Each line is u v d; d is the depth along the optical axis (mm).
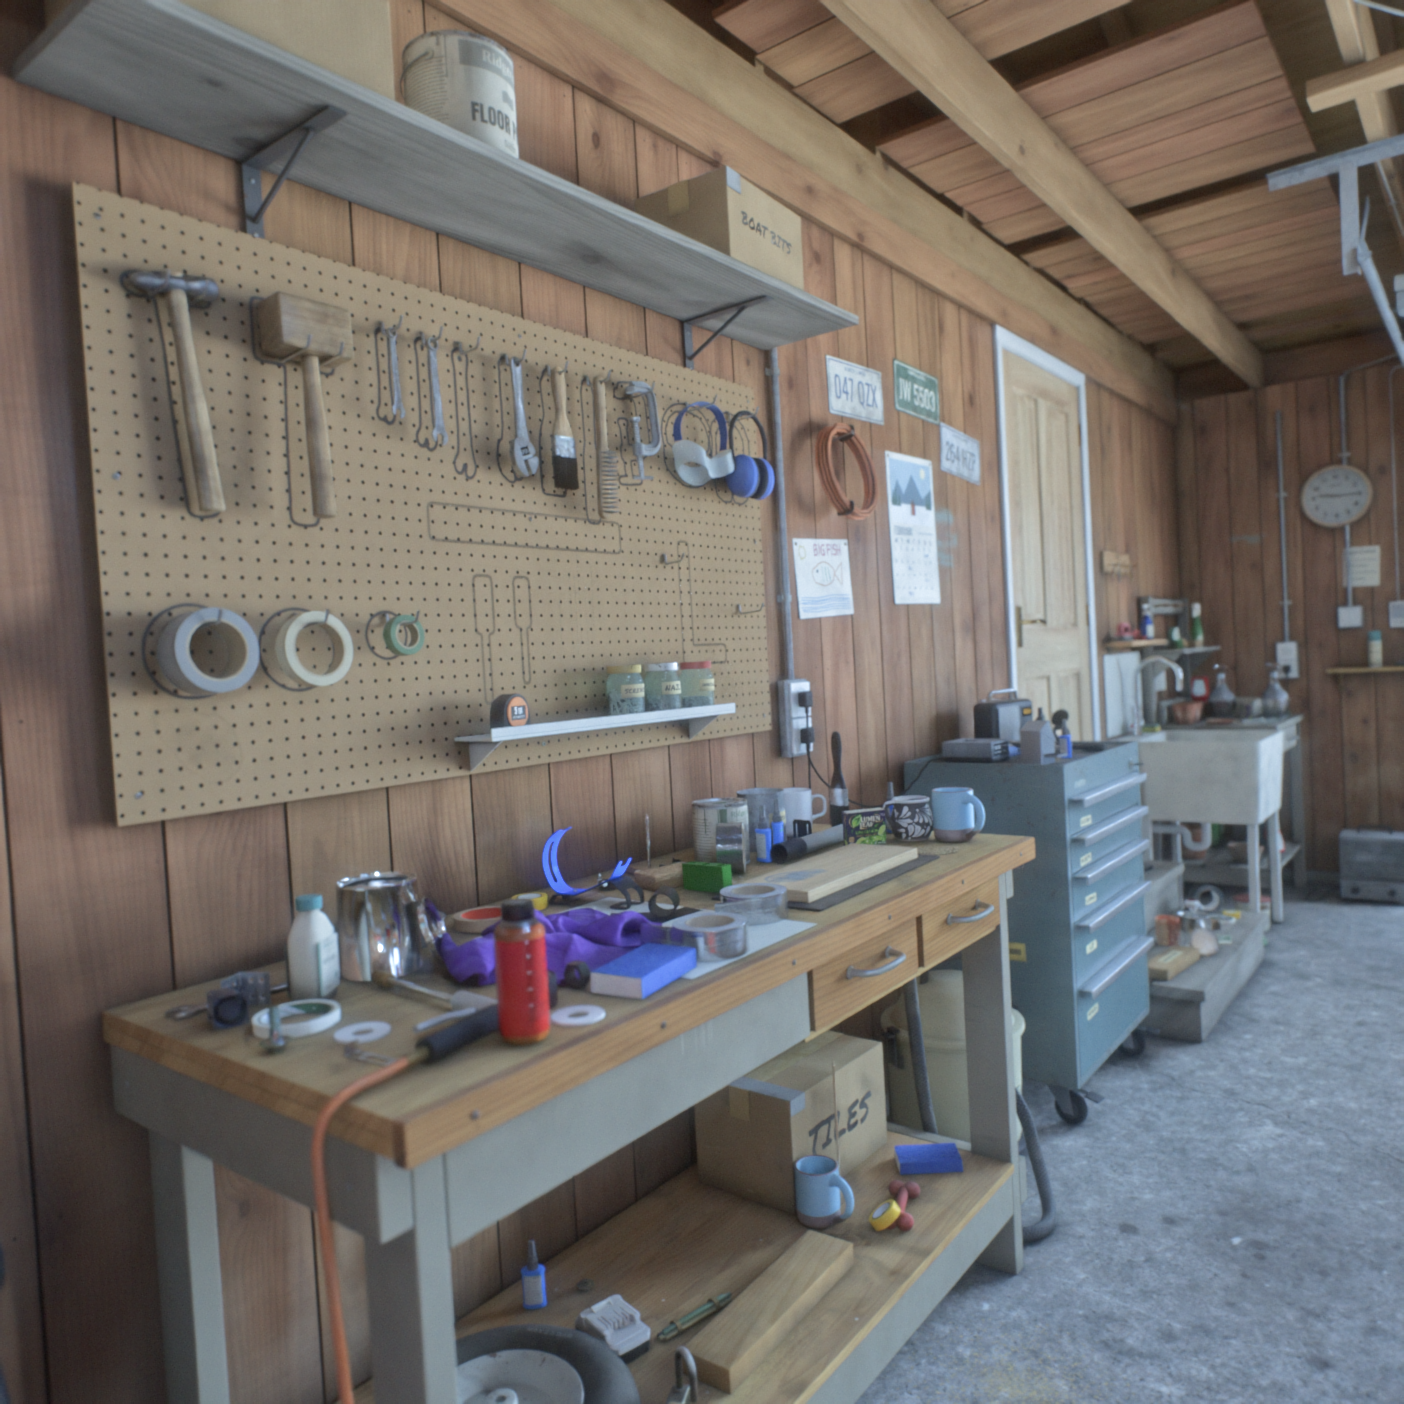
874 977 1700
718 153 2358
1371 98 2477
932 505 3229
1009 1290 2096
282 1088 1048
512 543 1832
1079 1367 1862
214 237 1421
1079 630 4303
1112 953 2984
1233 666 5487
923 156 3035
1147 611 4854
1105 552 4548
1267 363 5377
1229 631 5489
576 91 2028
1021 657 3788
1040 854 2755
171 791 1357
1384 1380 1789
